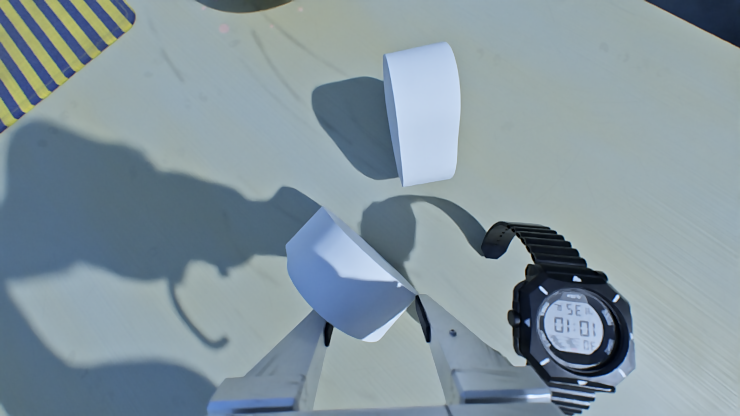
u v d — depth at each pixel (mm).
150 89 279
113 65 290
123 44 295
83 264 246
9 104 290
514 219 214
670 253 197
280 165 245
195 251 237
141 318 230
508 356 195
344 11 273
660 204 205
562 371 101
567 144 221
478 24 253
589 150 218
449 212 220
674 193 205
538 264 118
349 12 272
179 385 215
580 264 117
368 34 264
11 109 288
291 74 264
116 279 240
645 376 184
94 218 255
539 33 244
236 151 253
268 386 83
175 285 233
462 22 255
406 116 145
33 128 284
